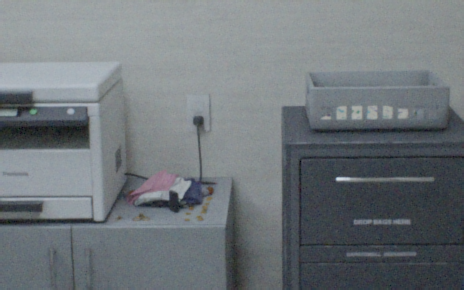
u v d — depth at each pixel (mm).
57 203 2562
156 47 2950
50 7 2935
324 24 2916
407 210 2515
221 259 2561
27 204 2538
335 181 2505
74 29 2947
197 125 2914
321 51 2934
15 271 2589
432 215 2516
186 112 2991
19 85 2503
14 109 2502
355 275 2559
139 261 2570
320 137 2534
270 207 3048
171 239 2553
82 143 2602
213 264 2564
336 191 2511
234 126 2995
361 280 2562
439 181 2495
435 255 2539
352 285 2566
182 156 3022
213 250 2556
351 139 2505
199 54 2950
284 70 2951
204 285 2578
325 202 2518
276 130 2993
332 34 2922
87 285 2544
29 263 2582
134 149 3022
